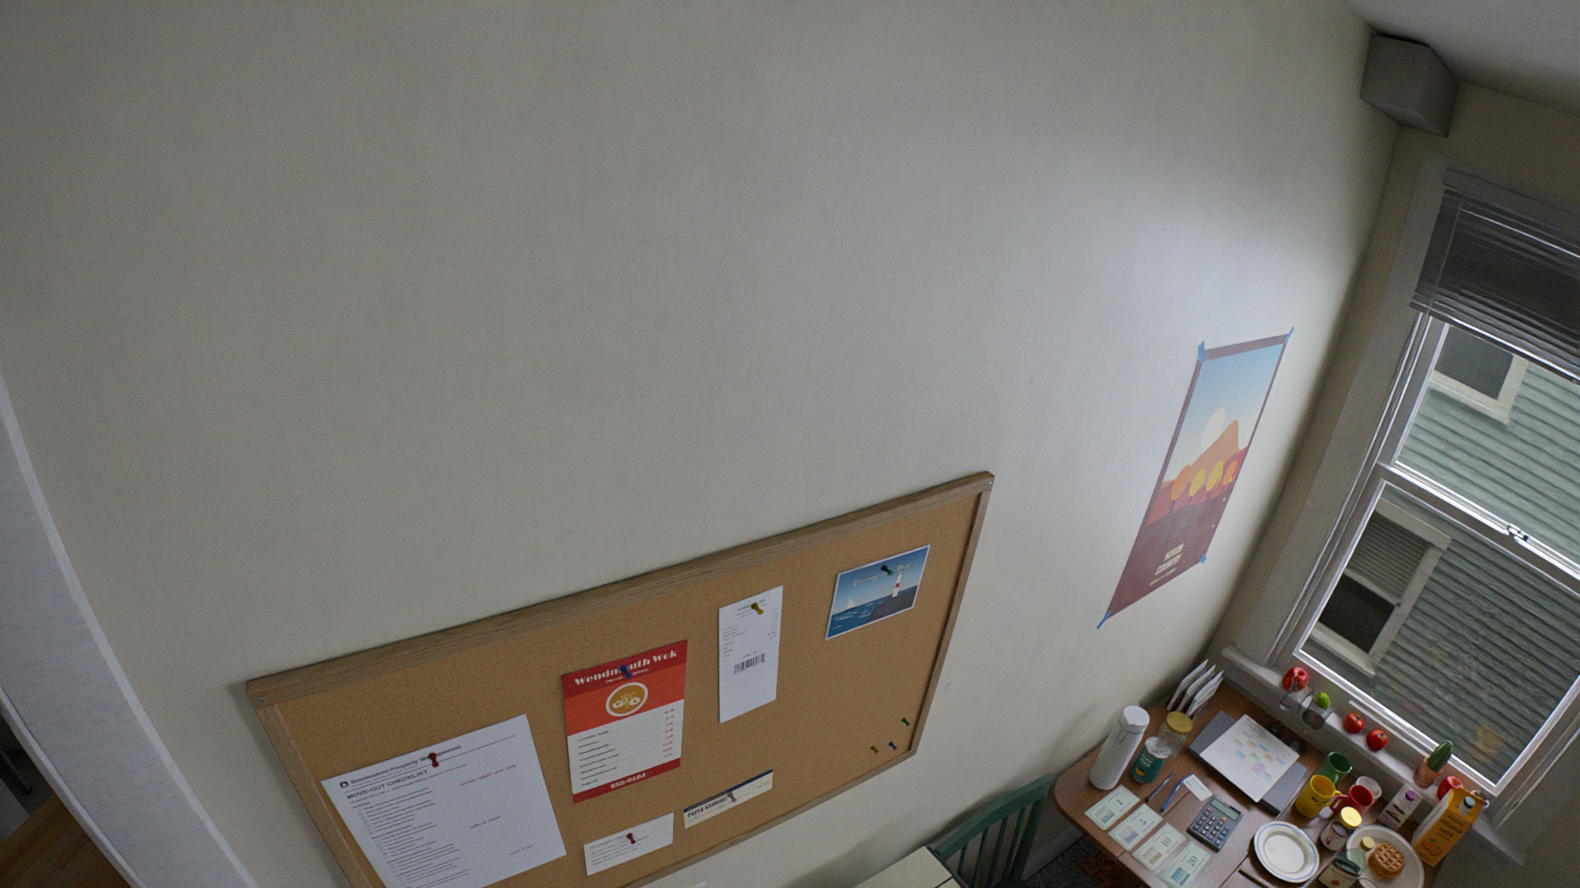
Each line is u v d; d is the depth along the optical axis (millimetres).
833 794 1139
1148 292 1031
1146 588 1577
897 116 652
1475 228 1321
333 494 515
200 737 516
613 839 881
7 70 260
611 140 521
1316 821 1661
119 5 289
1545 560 1349
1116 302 992
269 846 601
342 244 444
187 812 511
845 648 966
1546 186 1182
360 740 605
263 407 456
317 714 568
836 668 976
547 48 462
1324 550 1867
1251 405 1489
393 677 600
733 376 685
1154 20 784
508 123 473
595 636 714
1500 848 1385
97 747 439
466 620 634
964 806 1568
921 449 886
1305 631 1984
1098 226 893
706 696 852
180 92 338
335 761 597
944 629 1087
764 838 1121
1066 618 1377
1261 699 2090
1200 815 1688
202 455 441
